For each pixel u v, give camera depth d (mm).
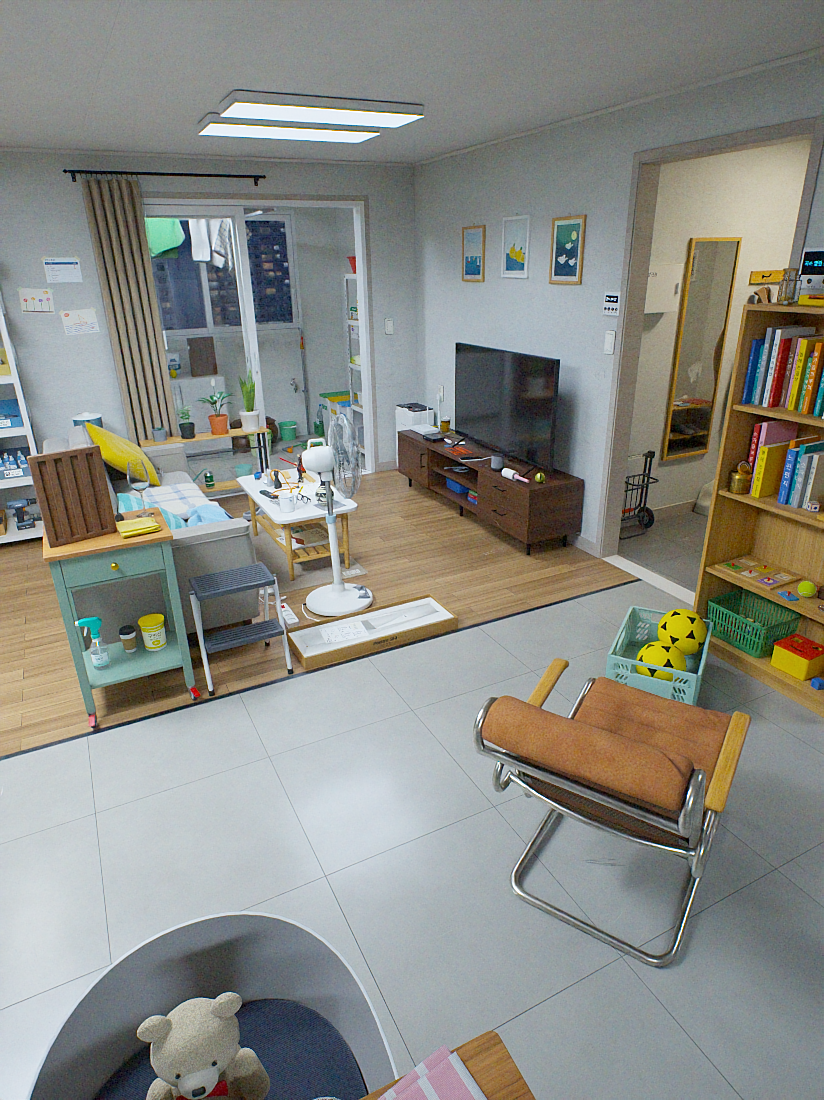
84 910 1932
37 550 4423
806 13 2102
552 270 3969
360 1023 1108
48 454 2366
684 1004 1652
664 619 2907
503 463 4253
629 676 2702
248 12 1978
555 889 1960
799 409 2566
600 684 2235
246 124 3328
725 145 2852
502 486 4154
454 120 3583
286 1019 1154
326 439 7024
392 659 3113
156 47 2272
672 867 2021
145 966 1133
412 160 4973
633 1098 1470
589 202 3617
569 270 3842
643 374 4186
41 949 1824
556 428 4236
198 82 2718
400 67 2578
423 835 2156
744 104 2757
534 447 4121
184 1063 901
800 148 4118
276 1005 1176
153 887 1999
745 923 1847
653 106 3144
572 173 3686
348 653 3121
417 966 1756
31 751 2576
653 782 1301
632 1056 1547
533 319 4228
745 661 2907
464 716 2712
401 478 5703
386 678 2972
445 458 5039
